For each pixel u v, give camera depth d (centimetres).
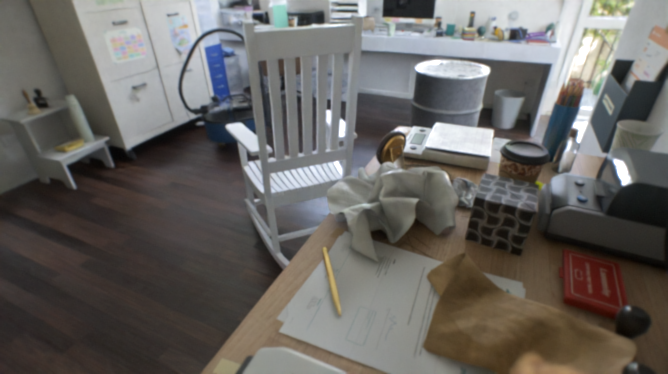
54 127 268.5
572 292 48.7
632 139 72.6
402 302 49.6
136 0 257.0
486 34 326.2
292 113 142.9
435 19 348.5
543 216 59.2
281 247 194.2
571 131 75.7
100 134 279.2
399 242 60.6
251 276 176.2
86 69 246.8
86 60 242.0
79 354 141.6
